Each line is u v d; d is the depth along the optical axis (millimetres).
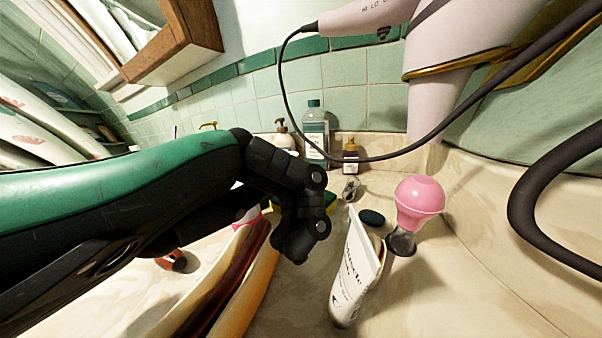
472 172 143
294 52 329
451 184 176
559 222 96
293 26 310
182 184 58
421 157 297
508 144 128
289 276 147
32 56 1102
